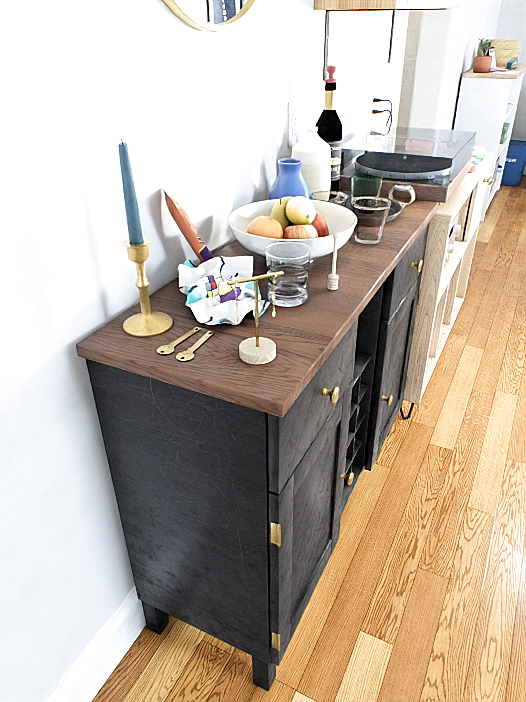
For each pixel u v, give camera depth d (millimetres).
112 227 939
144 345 888
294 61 1406
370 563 1489
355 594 1410
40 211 795
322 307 994
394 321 1415
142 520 1095
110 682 1232
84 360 952
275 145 1417
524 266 3188
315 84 1554
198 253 1055
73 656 1125
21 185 756
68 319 895
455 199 1650
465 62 3597
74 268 881
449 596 1402
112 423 980
